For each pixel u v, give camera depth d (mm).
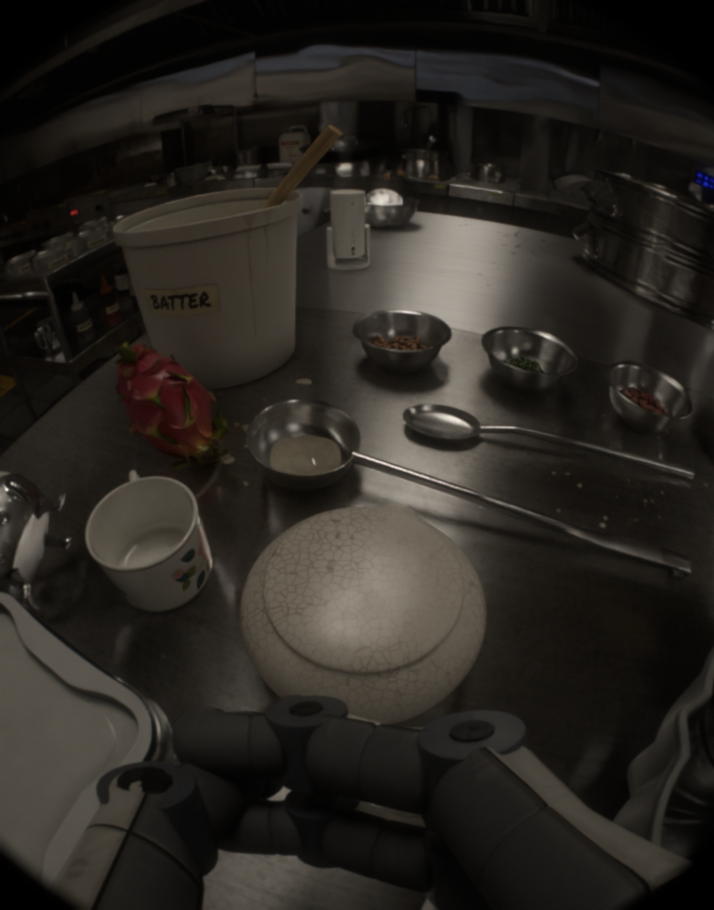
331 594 213
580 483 381
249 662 268
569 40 1598
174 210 496
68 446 427
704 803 152
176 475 394
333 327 602
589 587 301
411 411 442
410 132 2318
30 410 1461
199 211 510
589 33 1450
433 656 195
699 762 181
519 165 2235
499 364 461
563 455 409
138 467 402
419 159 2082
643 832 112
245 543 339
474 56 1904
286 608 209
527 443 422
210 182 2119
